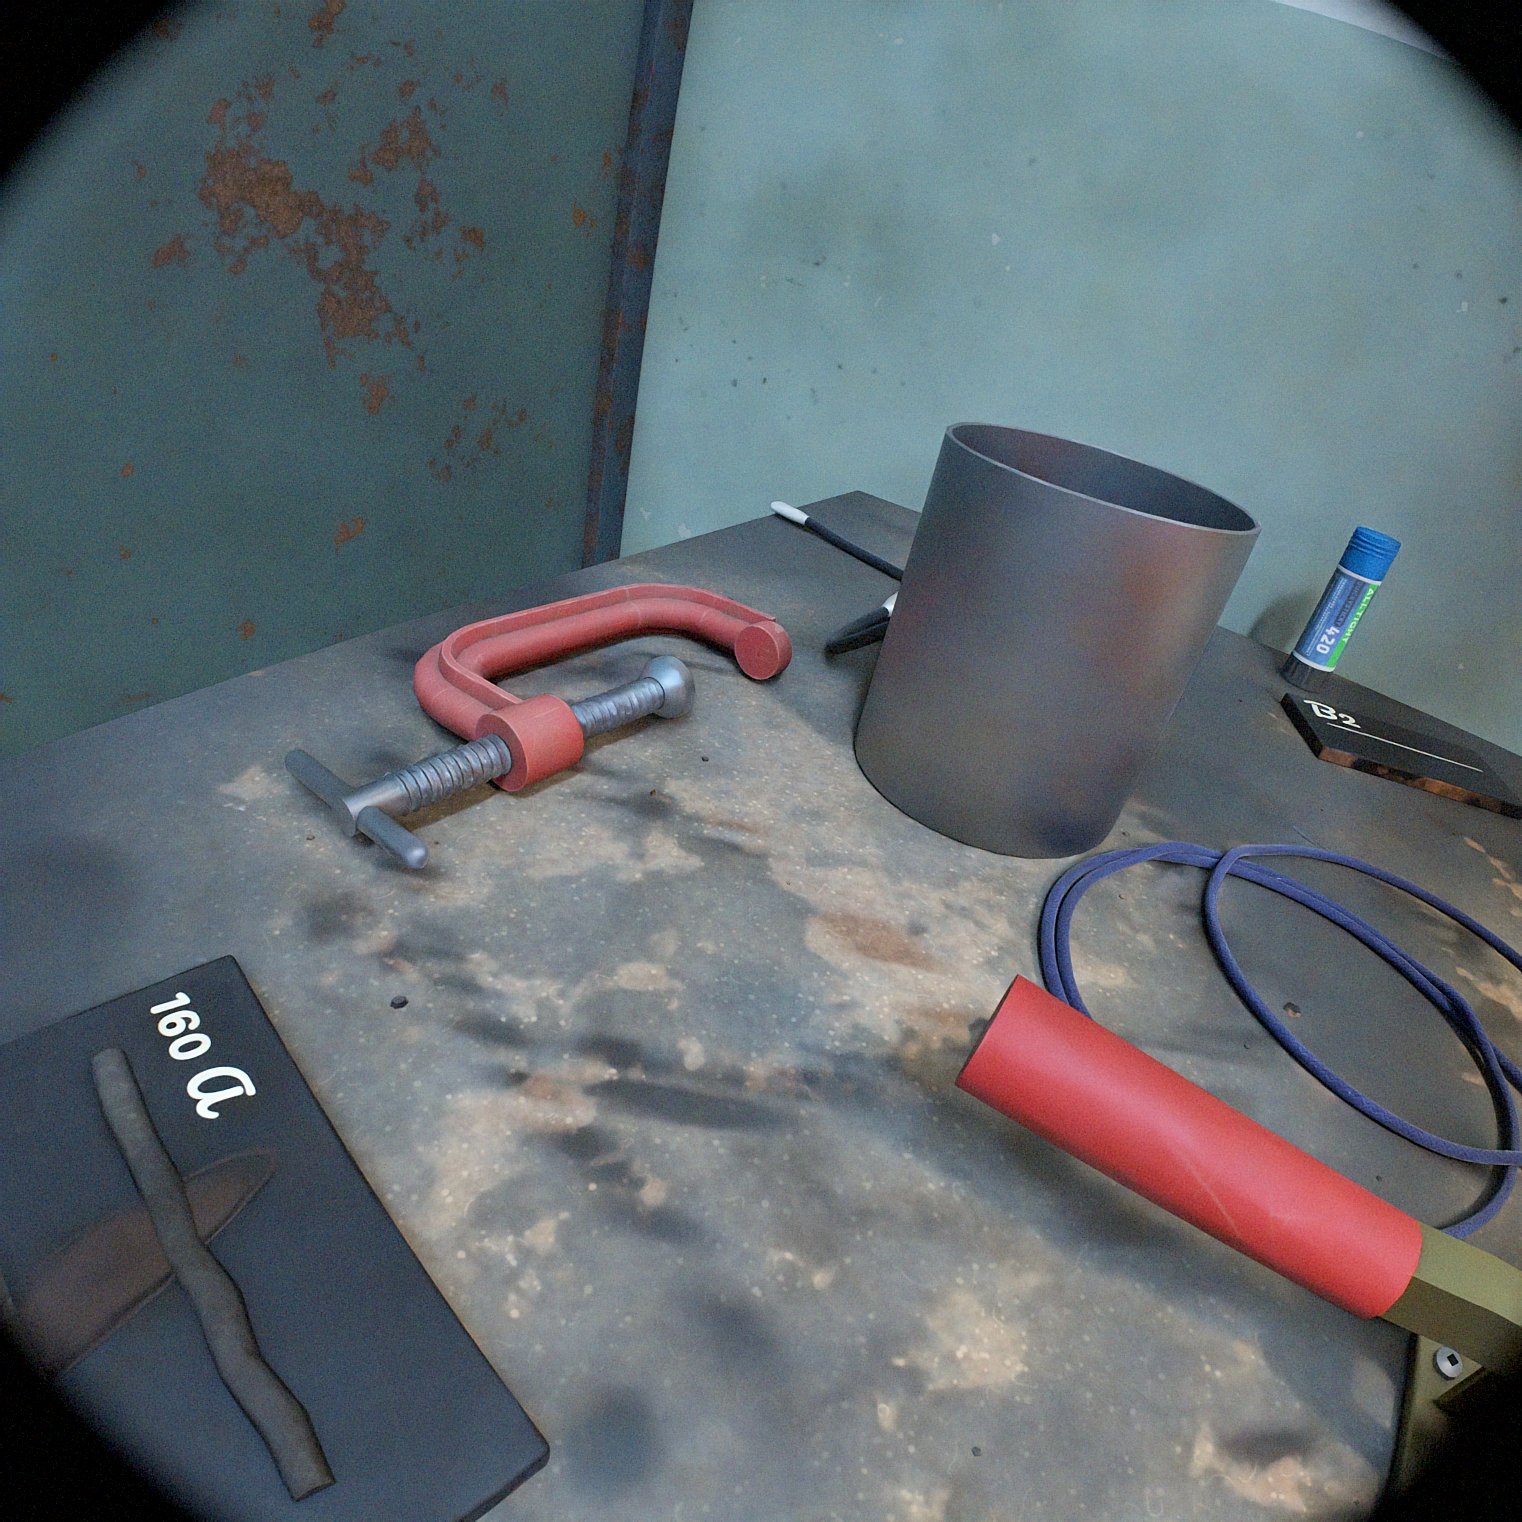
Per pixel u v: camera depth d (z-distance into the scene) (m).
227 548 0.487
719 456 0.707
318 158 0.423
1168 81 0.446
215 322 0.420
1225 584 0.232
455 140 0.486
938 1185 0.170
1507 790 0.393
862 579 0.467
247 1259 0.123
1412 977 0.256
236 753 0.237
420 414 0.564
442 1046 0.174
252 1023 0.159
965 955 0.230
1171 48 0.437
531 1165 0.156
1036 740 0.249
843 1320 0.143
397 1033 0.174
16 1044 0.141
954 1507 0.120
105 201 0.343
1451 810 0.376
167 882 0.192
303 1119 0.145
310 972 0.181
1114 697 0.240
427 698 0.256
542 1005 0.188
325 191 0.436
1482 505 0.447
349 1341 0.117
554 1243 0.145
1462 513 0.455
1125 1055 0.135
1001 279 0.542
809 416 0.651
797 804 0.274
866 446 0.637
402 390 0.543
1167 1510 0.122
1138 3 0.435
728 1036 0.191
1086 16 0.452
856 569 0.479
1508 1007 0.256
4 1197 0.117
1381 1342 0.152
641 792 0.262
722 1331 0.138
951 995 0.216
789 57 0.550
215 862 0.201
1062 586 0.225
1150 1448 0.131
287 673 0.277
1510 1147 0.198
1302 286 0.455
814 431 0.654
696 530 0.748
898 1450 0.126
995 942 0.237
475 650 0.283
